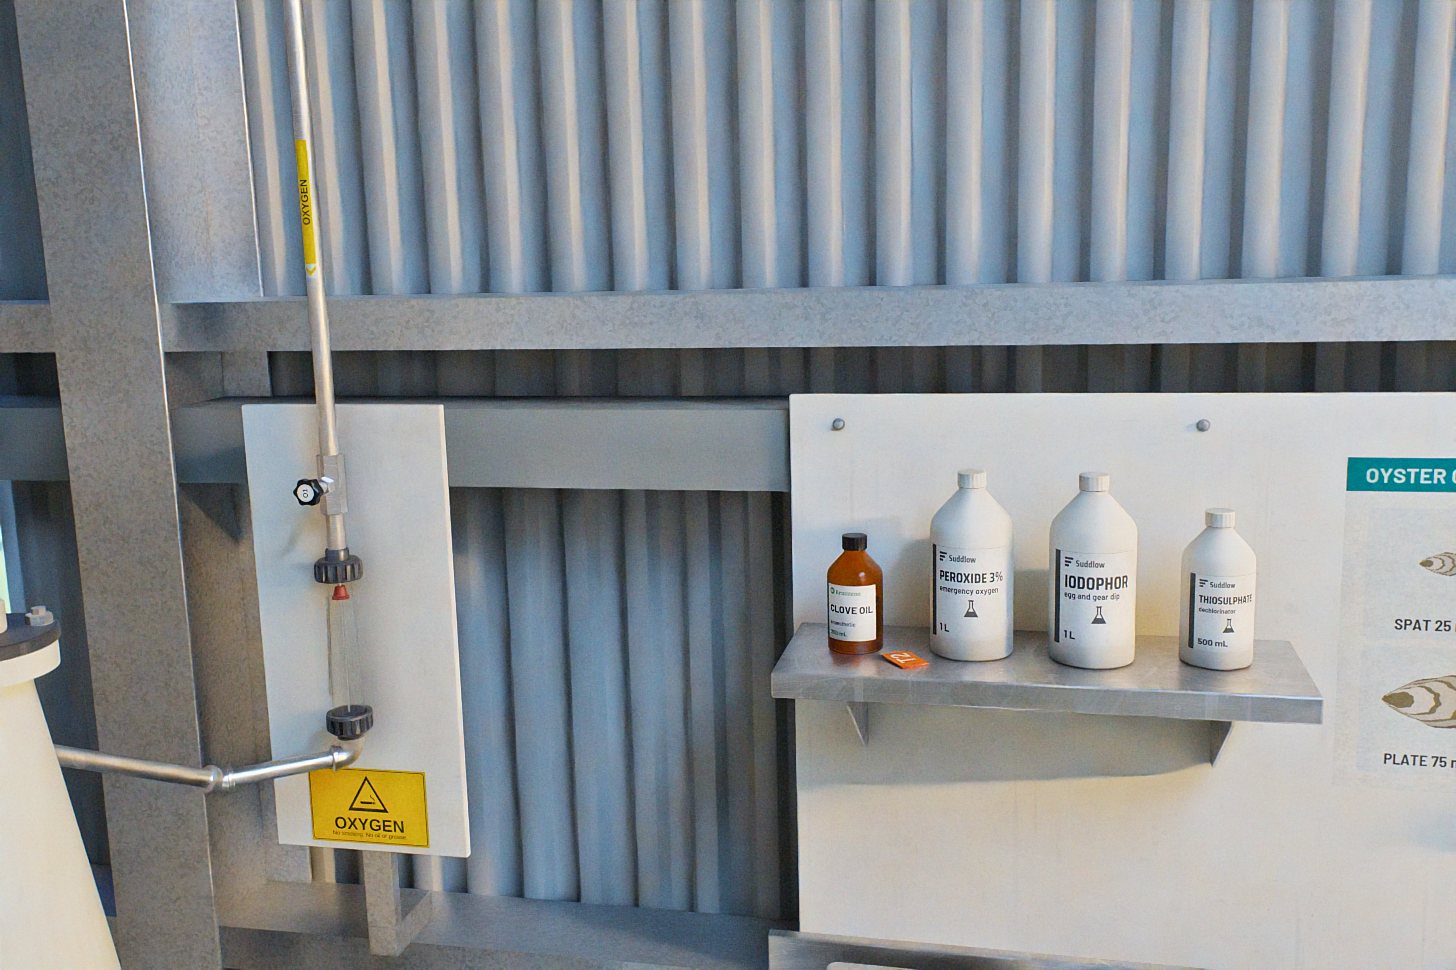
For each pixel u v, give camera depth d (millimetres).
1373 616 1555
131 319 1736
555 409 1741
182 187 1892
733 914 1999
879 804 1723
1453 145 1623
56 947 1414
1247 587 1466
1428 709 1560
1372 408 1518
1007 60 1713
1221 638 1471
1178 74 1651
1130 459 1583
